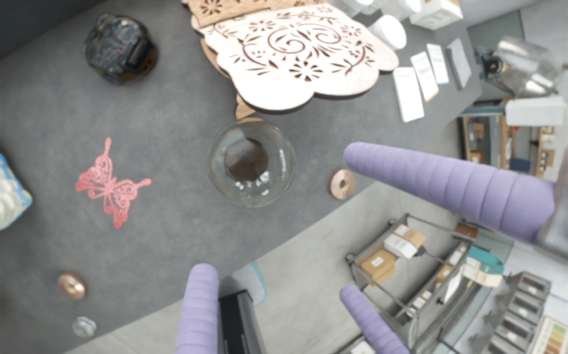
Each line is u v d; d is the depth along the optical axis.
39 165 0.175
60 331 0.201
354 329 2.046
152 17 0.215
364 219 1.683
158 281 0.294
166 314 1.128
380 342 0.084
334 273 1.667
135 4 0.195
